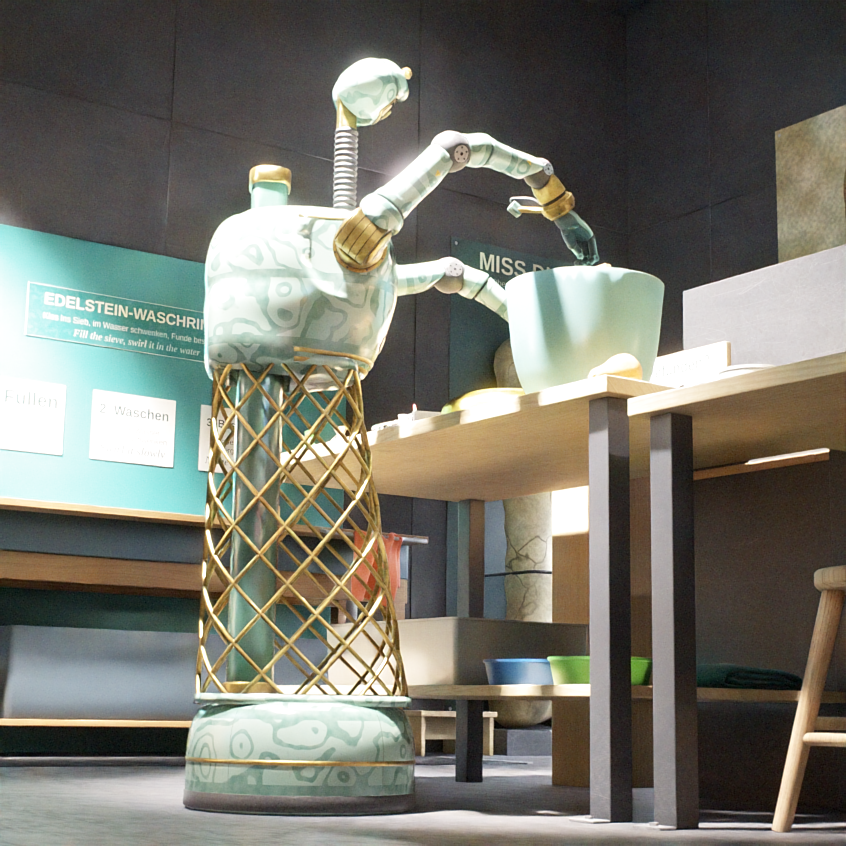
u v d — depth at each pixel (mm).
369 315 2801
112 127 6075
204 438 6088
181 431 6040
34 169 5863
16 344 5708
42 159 5887
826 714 3057
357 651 3445
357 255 2705
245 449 2763
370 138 6782
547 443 3117
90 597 5730
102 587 5663
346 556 5810
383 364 6649
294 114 6573
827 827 2500
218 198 6302
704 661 3343
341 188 2915
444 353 6844
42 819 2362
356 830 2261
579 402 2699
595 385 2628
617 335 2829
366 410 6565
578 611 3789
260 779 2540
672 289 7285
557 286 2842
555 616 3857
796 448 3121
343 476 3610
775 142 6847
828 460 3130
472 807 2848
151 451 5950
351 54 6789
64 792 3088
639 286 2855
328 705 2597
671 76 7471
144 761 4672
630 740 2556
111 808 2640
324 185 6608
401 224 2728
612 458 2623
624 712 2557
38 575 5136
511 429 2969
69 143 5961
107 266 5962
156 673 5330
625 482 2632
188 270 6160
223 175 6331
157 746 5795
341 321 2771
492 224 7108
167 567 5405
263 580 2723
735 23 7154
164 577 5393
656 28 7603
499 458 3312
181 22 6322
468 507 3949
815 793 3056
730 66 7147
